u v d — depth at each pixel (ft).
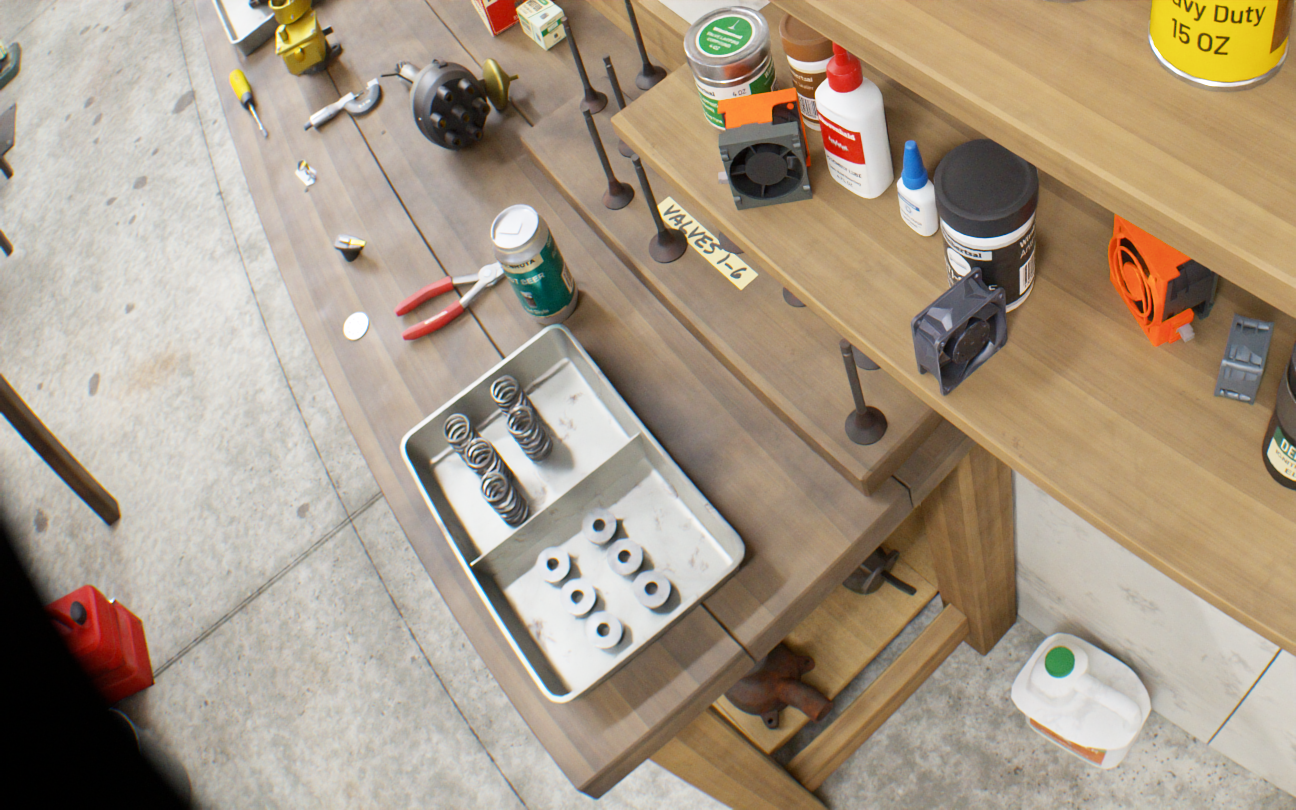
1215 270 1.185
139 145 8.289
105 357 6.026
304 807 3.491
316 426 5.837
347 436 5.803
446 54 4.336
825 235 2.400
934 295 2.243
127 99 8.944
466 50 4.368
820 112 2.402
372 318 3.148
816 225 2.426
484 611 2.307
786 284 2.335
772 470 2.723
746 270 3.158
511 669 2.170
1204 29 1.303
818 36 2.512
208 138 8.354
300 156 3.833
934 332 1.967
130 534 4.725
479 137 3.696
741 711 3.978
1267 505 1.751
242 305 6.677
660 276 3.152
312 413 5.923
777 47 2.956
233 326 6.493
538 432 2.676
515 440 2.659
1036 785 4.107
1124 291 2.141
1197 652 3.580
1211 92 1.350
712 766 2.774
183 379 5.996
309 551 5.016
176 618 4.298
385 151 3.843
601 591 2.393
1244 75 1.334
